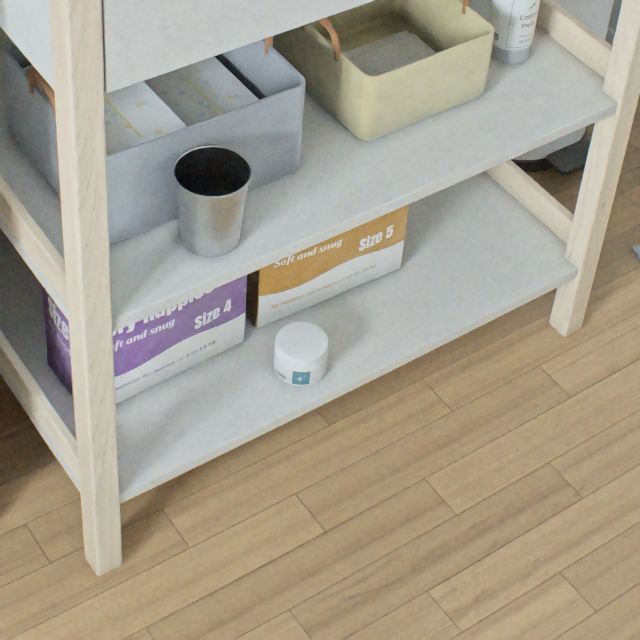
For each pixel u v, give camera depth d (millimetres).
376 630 1775
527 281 2071
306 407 1875
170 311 1800
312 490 1935
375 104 1784
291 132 1720
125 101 1689
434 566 1854
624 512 1937
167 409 1850
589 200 2028
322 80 1846
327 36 1971
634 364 2147
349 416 2038
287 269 1921
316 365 1876
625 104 1920
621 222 2388
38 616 1758
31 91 1661
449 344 2156
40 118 1669
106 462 1683
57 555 1828
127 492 1748
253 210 1710
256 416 1851
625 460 2006
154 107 1684
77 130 1375
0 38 1935
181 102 1756
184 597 1794
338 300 2019
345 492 1936
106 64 1355
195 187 1663
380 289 2041
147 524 1875
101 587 1797
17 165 1742
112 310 1572
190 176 1650
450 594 1822
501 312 2034
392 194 1747
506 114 1881
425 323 1996
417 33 1996
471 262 2094
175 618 1770
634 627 1798
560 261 2107
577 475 1981
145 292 1596
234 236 1639
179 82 1786
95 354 1567
